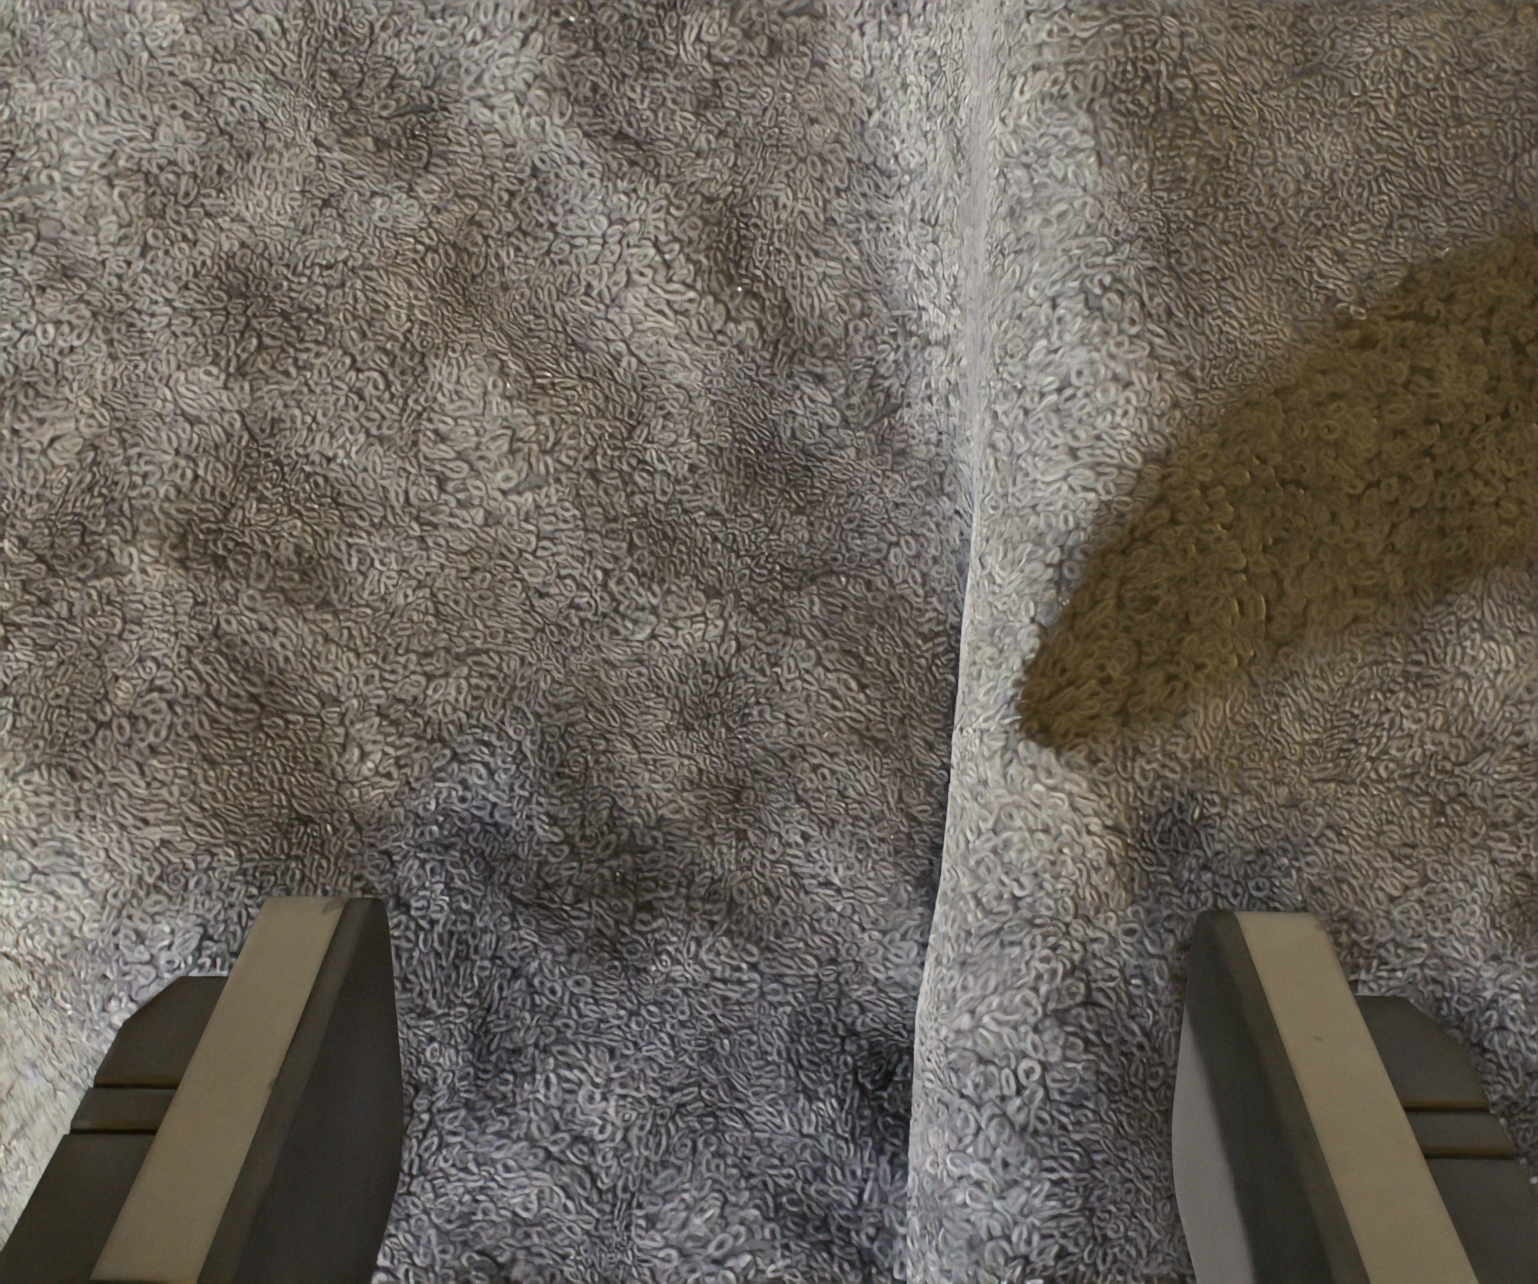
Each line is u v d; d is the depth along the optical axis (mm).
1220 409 168
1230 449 168
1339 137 175
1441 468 172
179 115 191
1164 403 167
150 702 184
